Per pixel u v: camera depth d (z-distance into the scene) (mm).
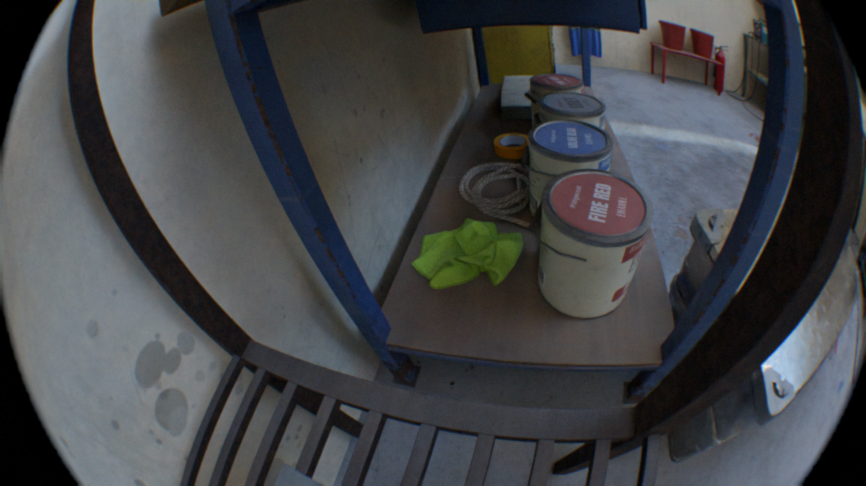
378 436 198
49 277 67
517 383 619
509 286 582
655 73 2162
